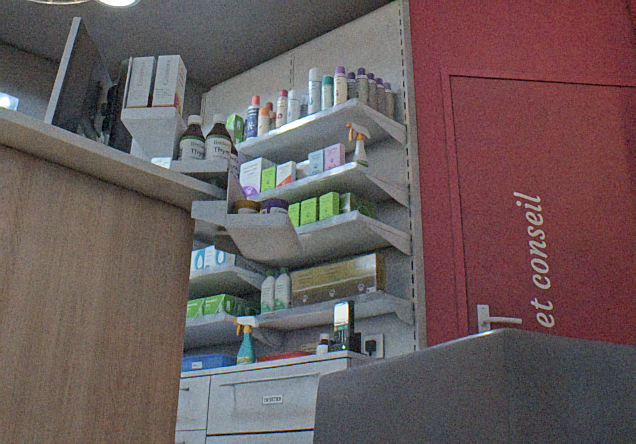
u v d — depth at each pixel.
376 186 2.974
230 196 1.746
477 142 3.162
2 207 1.556
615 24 3.508
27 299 1.506
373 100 3.147
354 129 3.025
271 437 2.506
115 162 1.651
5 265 1.508
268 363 2.663
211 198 1.772
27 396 1.421
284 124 3.290
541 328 2.742
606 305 2.790
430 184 3.052
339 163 2.948
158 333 1.654
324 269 2.939
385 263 2.821
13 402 1.400
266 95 3.904
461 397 1.538
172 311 1.702
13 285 1.501
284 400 2.541
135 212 1.748
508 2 3.557
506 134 3.185
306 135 3.231
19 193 1.593
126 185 1.750
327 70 3.662
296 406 2.495
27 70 4.116
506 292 2.818
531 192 3.044
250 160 3.427
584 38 3.460
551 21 3.506
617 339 2.718
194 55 4.102
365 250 3.020
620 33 3.481
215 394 2.774
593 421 1.489
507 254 2.900
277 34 3.895
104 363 1.548
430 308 2.779
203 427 2.740
